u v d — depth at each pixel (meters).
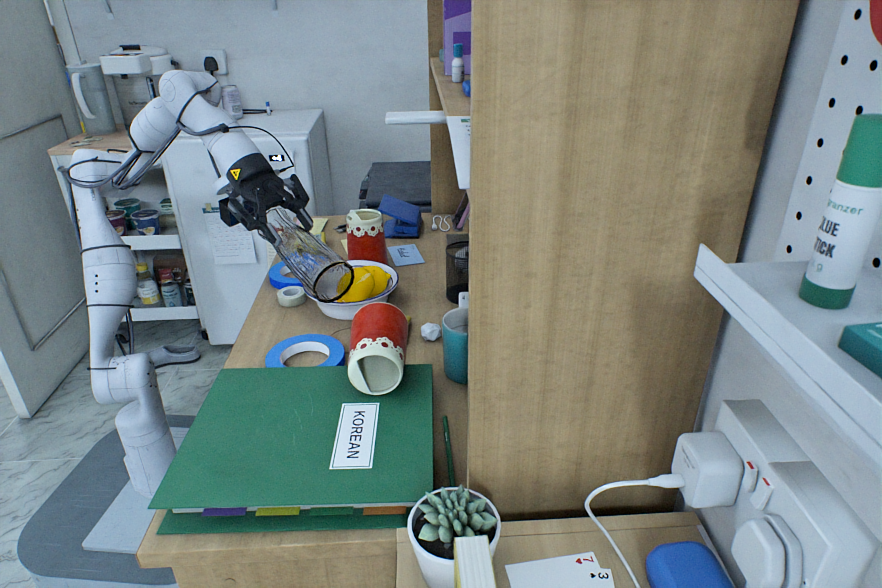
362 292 1.038
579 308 0.525
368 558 0.671
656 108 0.445
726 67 0.433
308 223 1.030
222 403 0.799
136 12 2.152
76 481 1.320
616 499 0.644
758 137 0.460
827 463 0.419
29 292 1.971
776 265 0.352
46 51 2.112
